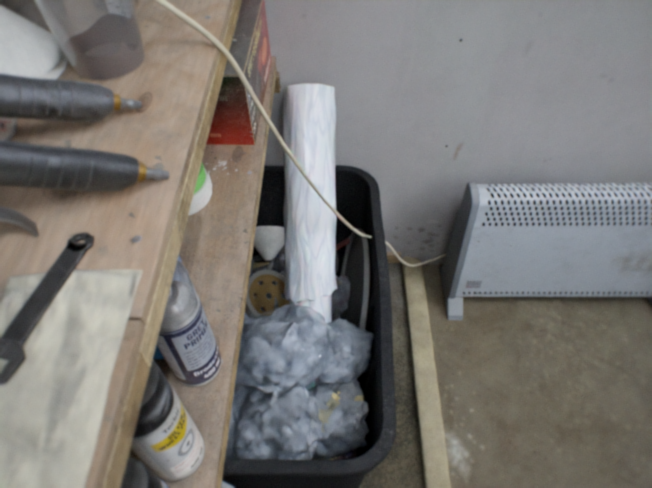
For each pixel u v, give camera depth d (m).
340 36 1.137
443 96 1.252
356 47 1.157
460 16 1.098
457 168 1.430
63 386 0.343
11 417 0.330
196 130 0.524
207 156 0.959
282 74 1.212
